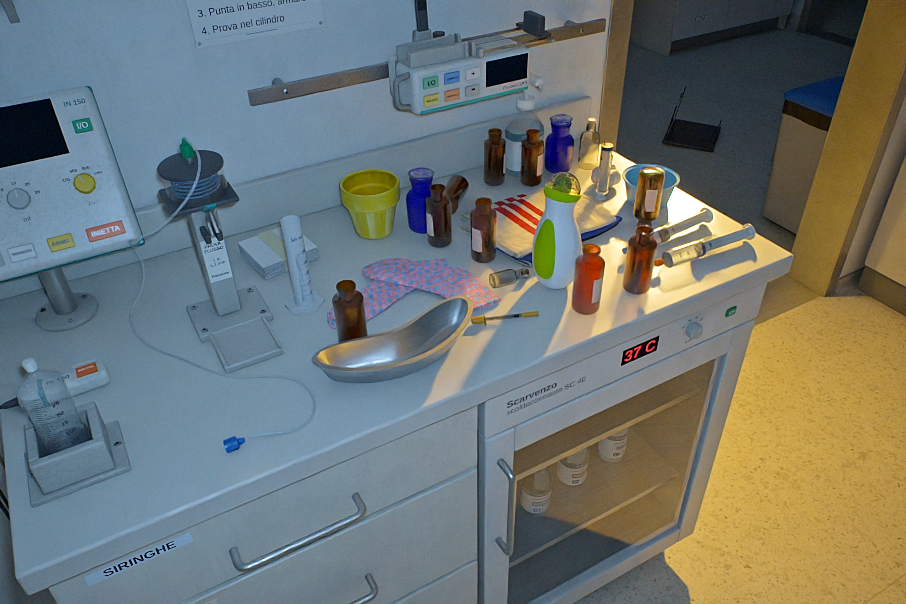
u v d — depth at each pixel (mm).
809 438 2086
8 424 944
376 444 943
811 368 2320
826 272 2572
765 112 3946
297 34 1199
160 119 1161
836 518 1869
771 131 3750
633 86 4286
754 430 2114
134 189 1198
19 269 1015
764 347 2405
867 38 2186
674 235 1248
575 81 1543
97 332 1093
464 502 1147
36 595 1536
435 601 1261
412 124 1398
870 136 2274
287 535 976
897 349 2385
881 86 2195
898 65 2132
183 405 966
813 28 5044
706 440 1466
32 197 1017
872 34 2170
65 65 1056
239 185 1268
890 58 2146
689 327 1203
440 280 1160
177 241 1259
